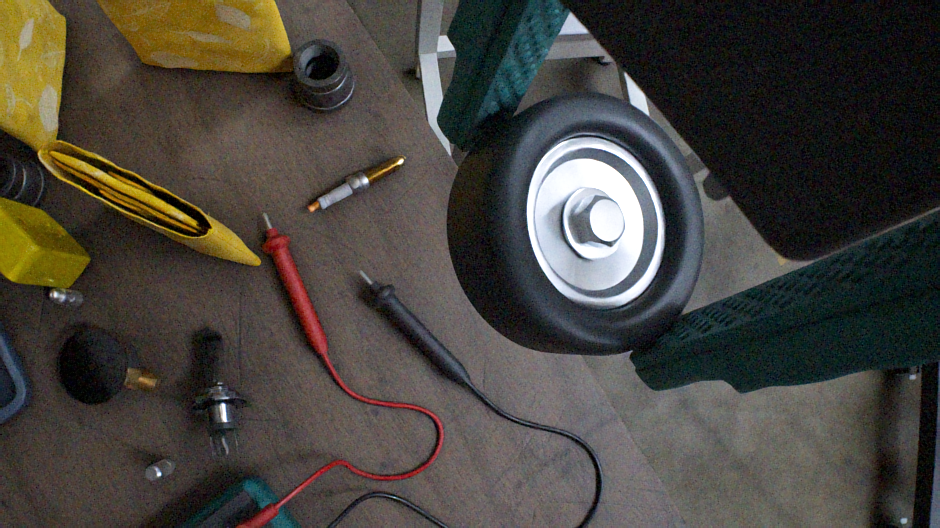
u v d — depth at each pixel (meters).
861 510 1.366
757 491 1.353
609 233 0.144
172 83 0.473
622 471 0.463
